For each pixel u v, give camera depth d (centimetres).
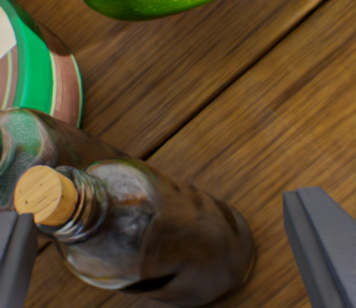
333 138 31.1
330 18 32.4
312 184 31.0
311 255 10.1
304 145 31.5
